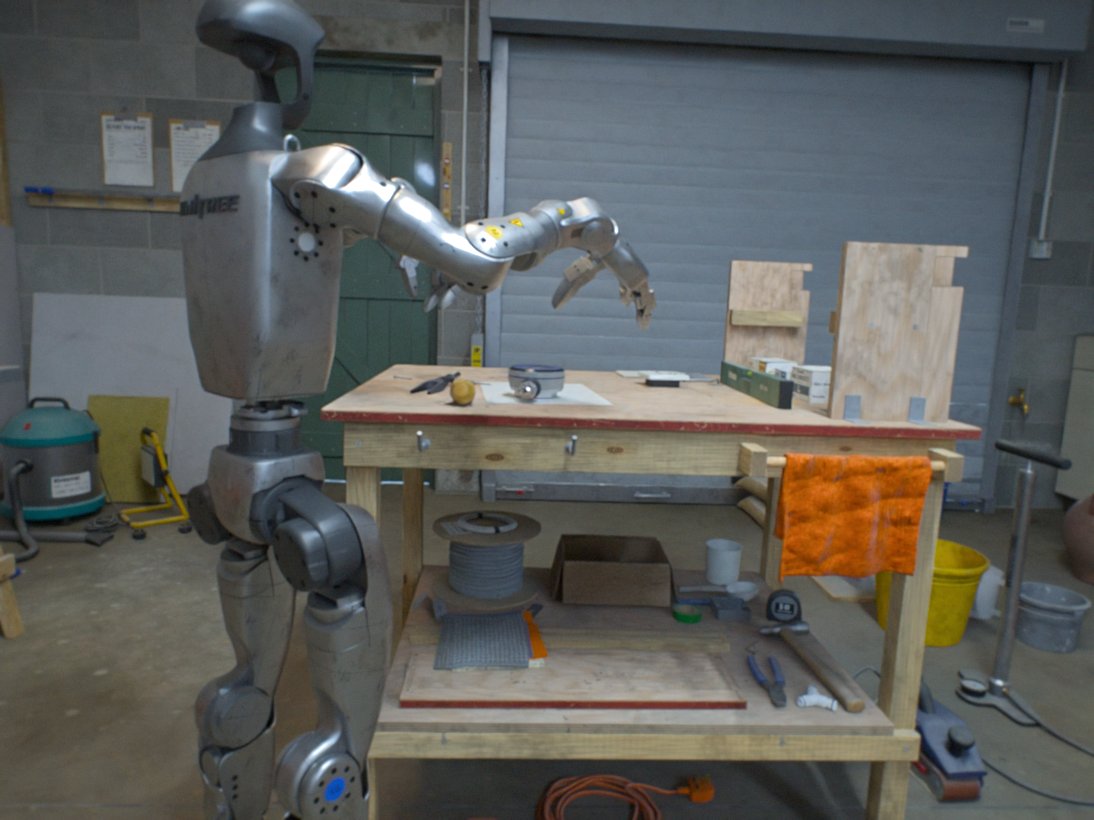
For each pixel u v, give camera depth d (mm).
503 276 865
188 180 907
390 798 1449
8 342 3375
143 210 3411
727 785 1527
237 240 840
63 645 2007
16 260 3418
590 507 3535
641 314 1095
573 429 1124
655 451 1135
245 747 1098
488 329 3469
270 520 918
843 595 2519
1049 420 3768
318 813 921
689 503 3645
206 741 1106
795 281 1749
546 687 1269
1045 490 3824
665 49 3393
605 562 1651
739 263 1736
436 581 1752
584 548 1840
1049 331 3701
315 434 3756
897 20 3153
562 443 1127
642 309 1100
